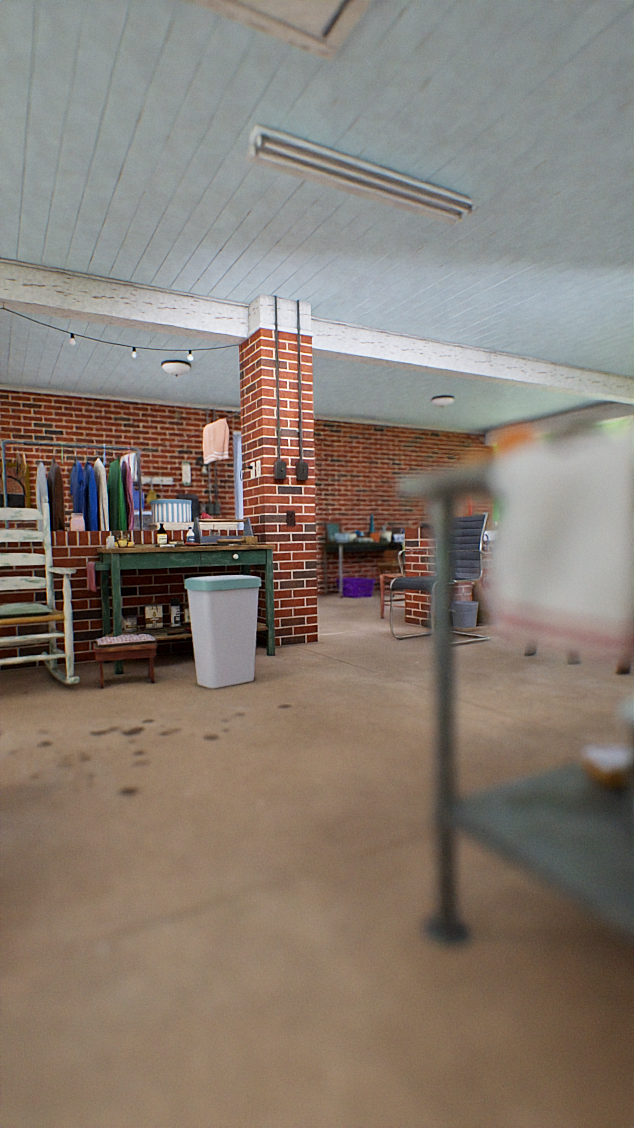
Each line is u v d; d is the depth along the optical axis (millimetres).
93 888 1336
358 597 7976
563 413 8402
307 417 4396
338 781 1903
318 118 2464
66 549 3831
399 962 1083
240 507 7794
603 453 700
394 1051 895
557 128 2556
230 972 1066
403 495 1137
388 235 3423
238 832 1581
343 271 3869
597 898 851
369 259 3711
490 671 3425
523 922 1189
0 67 2170
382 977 1047
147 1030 943
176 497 7351
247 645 3252
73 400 6746
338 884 1333
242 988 1027
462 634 4691
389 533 8484
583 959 1082
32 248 3491
